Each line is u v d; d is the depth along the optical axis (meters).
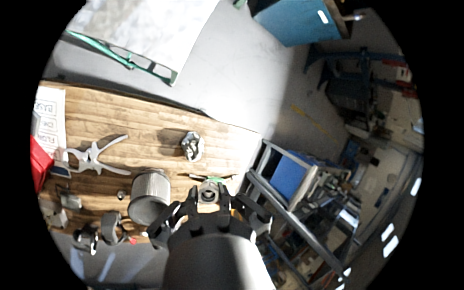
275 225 3.760
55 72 0.468
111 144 0.311
